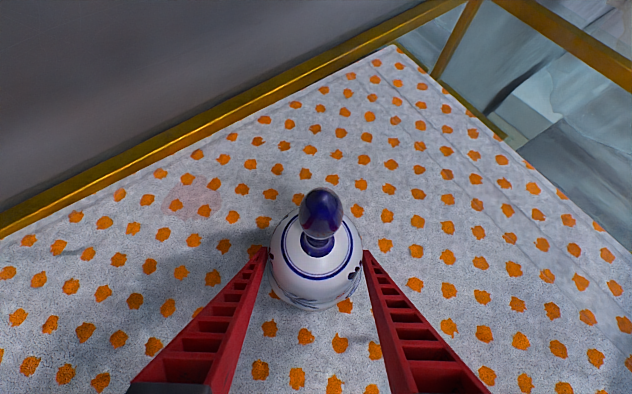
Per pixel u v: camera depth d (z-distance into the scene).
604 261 0.222
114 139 0.257
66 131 0.226
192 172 0.247
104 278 0.209
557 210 0.239
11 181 0.230
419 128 0.271
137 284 0.208
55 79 0.194
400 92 0.290
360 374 0.187
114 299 0.203
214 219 0.229
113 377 0.184
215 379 0.088
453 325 0.200
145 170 0.247
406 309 0.121
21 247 0.217
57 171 0.248
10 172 0.224
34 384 0.181
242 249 0.220
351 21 0.324
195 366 0.095
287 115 0.275
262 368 0.187
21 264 0.212
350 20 0.322
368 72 0.301
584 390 0.186
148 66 0.225
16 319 0.196
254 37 0.263
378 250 0.222
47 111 0.206
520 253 0.223
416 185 0.246
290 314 0.201
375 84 0.294
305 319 0.200
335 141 0.263
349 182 0.246
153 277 0.210
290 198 0.238
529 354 0.194
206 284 0.208
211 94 0.284
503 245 0.225
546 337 0.198
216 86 0.280
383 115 0.277
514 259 0.221
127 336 0.193
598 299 0.210
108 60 0.204
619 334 0.200
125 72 0.218
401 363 0.094
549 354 0.194
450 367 0.093
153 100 0.251
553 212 0.238
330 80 0.295
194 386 0.084
